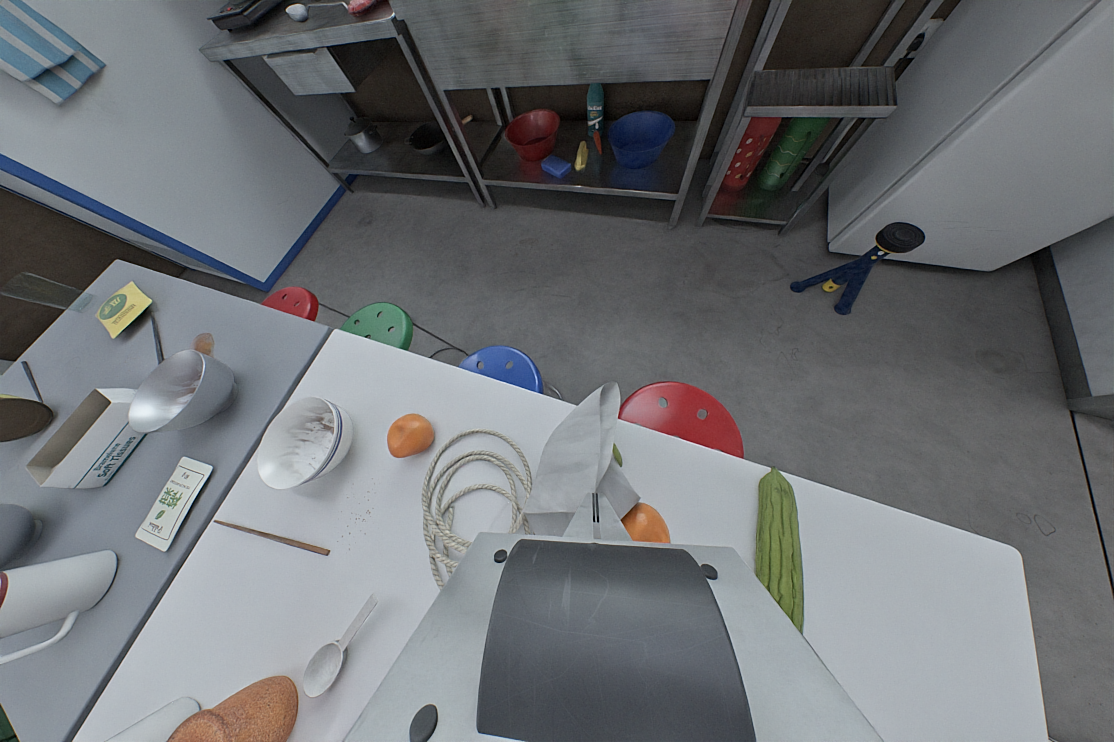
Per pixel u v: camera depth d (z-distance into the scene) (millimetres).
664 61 773
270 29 1116
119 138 1136
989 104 634
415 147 1578
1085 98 566
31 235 1483
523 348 1240
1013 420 828
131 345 593
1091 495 739
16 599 325
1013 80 597
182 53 1220
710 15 668
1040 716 205
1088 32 500
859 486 841
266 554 365
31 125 971
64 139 1032
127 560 401
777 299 1104
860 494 834
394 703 62
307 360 480
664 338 1133
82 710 337
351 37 978
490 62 916
